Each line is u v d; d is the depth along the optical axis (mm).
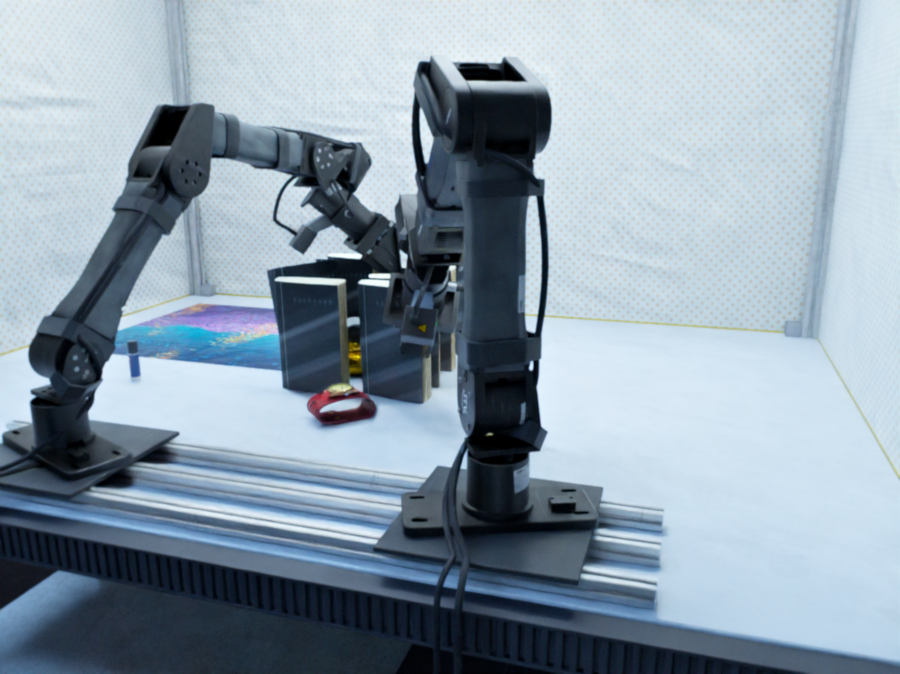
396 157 1702
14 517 810
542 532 721
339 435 1025
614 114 1541
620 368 1316
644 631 623
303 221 1810
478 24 1578
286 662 1285
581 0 1507
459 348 724
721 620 632
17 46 1380
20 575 1964
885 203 1054
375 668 1271
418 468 923
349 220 1226
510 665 1121
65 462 853
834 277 1379
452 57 1611
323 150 1154
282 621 1394
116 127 1635
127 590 1489
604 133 1556
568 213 1618
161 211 930
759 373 1287
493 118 650
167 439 947
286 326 1179
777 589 674
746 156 1487
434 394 1186
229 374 1288
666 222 1562
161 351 1424
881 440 980
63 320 864
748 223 1516
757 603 654
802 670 576
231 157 1031
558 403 1145
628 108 1531
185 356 1392
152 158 949
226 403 1148
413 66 1640
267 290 1886
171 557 738
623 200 1577
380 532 774
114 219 936
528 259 1669
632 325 1613
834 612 641
